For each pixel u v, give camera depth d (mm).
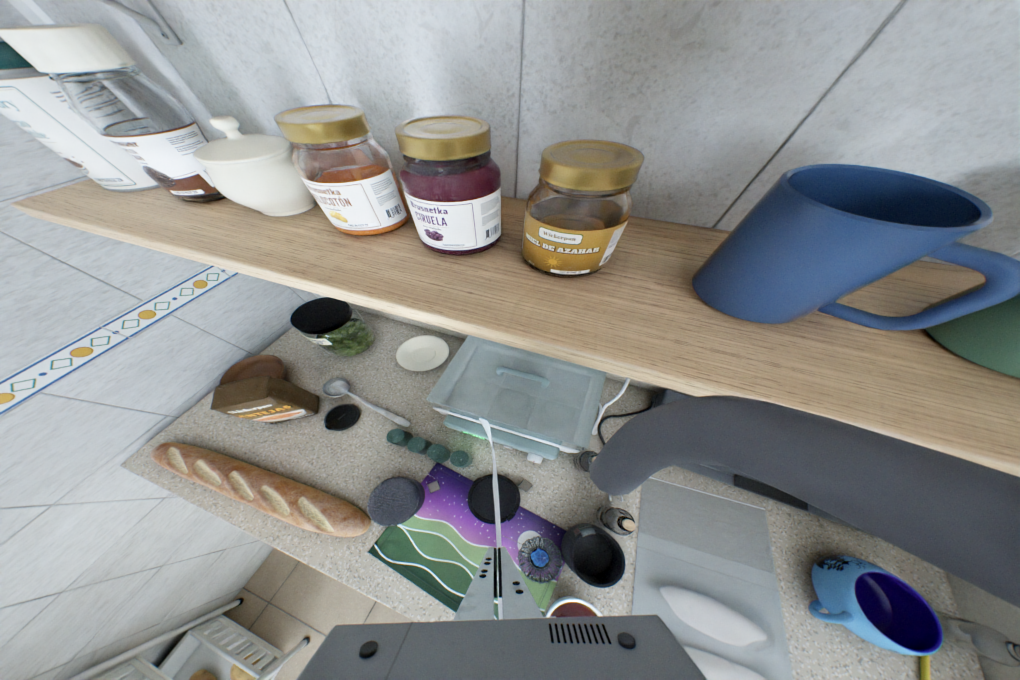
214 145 248
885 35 160
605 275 237
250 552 996
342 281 235
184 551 764
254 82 310
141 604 716
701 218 281
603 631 115
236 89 325
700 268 218
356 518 459
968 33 151
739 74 190
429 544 457
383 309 233
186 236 280
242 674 829
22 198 359
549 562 437
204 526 788
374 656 106
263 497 465
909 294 220
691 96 207
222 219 300
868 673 369
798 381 173
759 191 245
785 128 206
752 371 178
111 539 599
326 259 254
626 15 184
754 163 229
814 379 174
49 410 450
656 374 179
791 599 414
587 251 203
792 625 398
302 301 780
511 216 300
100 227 293
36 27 212
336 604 1007
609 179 160
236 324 650
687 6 173
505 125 265
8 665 531
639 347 190
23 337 401
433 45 230
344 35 244
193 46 297
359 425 584
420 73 251
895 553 447
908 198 159
